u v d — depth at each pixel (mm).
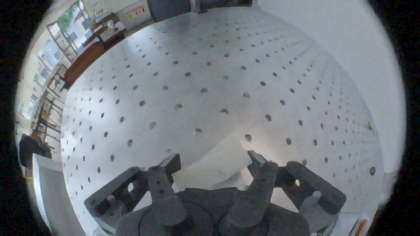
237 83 189
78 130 148
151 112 166
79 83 224
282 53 244
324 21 228
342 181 101
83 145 135
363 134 138
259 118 163
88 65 409
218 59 216
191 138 151
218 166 94
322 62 263
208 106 170
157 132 153
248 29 297
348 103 188
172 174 90
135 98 178
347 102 189
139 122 159
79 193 87
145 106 171
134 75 203
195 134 165
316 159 132
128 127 155
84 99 185
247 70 204
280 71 209
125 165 131
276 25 362
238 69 204
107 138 146
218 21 325
